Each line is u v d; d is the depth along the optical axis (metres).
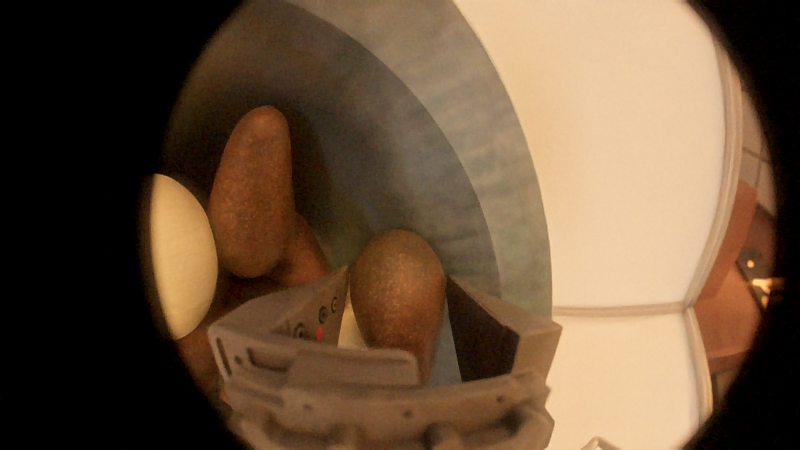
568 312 0.430
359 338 0.109
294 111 0.070
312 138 0.092
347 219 0.163
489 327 0.071
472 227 0.129
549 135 0.269
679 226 0.224
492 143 0.097
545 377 0.060
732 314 0.359
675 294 0.280
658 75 0.142
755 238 0.442
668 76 0.133
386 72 0.066
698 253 0.218
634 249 0.291
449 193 0.120
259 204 0.064
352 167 0.116
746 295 0.339
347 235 0.179
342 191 0.137
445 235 0.139
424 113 0.085
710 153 0.144
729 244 0.381
